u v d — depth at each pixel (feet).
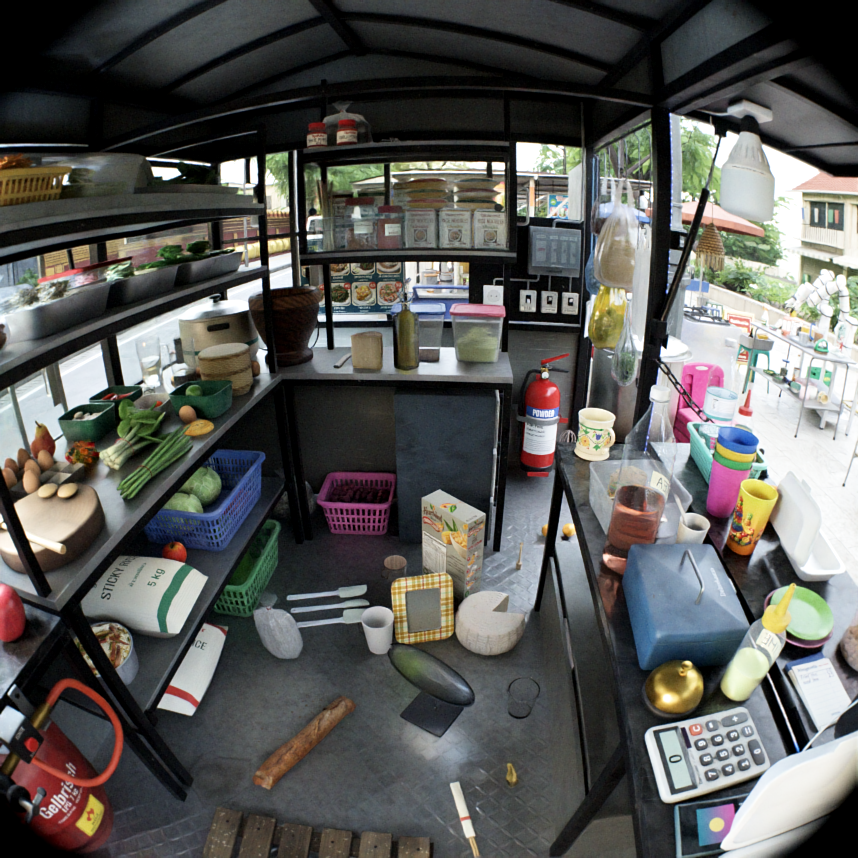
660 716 1.625
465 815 2.695
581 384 6.660
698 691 1.593
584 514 3.084
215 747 3.127
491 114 5.303
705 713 1.613
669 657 1.832
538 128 5.318
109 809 2.292
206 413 3.806
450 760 3.170
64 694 2.432
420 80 3.016
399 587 4.157
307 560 5.446
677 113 2.830
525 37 3.710
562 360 6.633
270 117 5.502
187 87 4.482
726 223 21.183
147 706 2.532
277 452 6.490
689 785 1.270
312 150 4.049
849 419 11.008
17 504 2.279
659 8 2.210
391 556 5.201
